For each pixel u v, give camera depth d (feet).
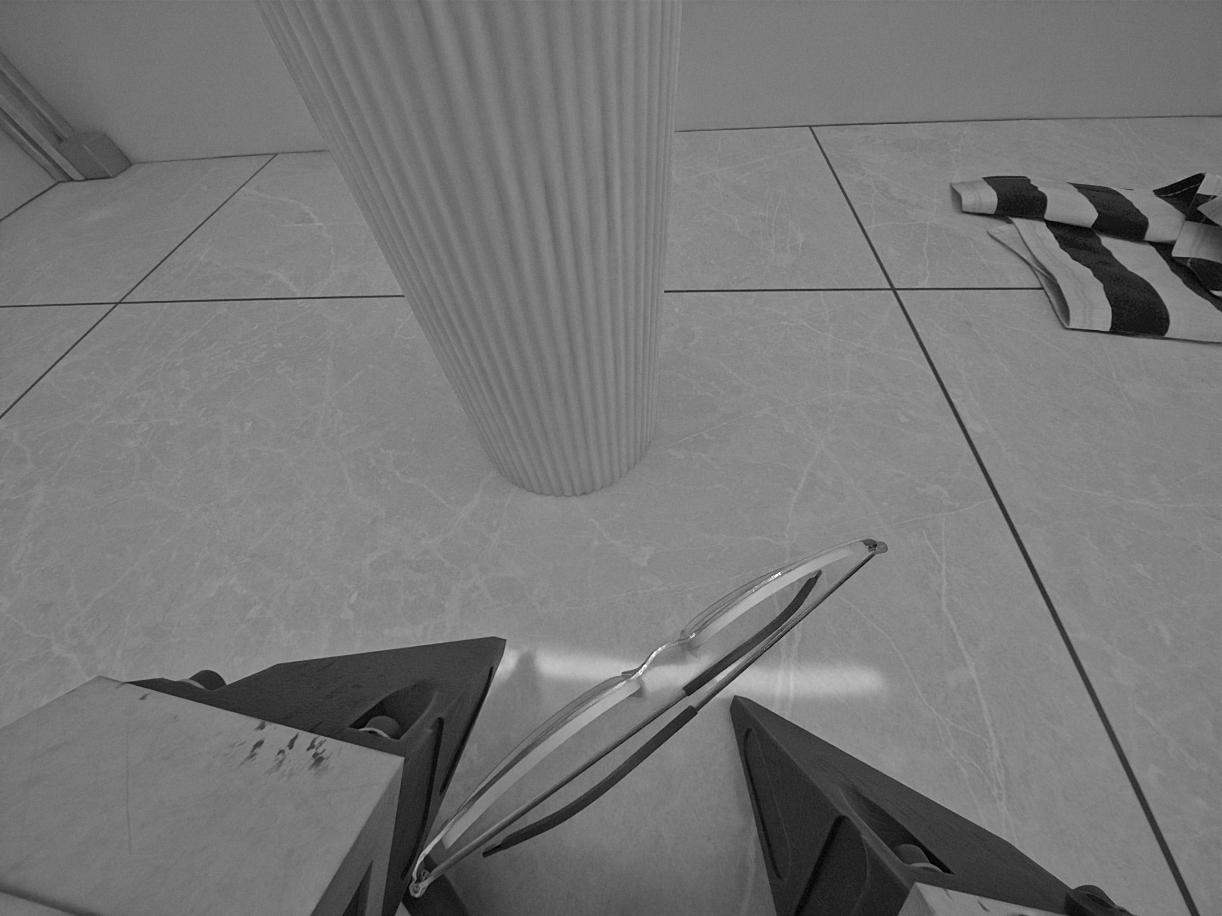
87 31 0.977
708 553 0.476
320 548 0.510
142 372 0.710
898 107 1.014
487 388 0.368
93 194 1.135
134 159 1.223
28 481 0.597
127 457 0.609
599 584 0.464
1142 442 0.515
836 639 0.419
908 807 0.236
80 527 0.548
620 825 0.352
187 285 0.848
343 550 0.506
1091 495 0.482
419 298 0.312
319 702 0.202
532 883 0.336
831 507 0.496
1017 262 0.719
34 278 0.910
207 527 0.536
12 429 0.657
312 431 0.612
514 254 0.256
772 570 0.460
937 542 0.465
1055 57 0.915
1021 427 0.539
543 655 0.429
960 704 0.382
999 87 0.967
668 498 0.516
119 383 0.699
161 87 1.068
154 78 1.052
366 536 0.514
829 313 0.678
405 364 0.676
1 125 1.074
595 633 0.437
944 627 0.418
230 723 0.165
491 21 0.170
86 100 1.099
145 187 1.133
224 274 0.861
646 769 0.372
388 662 0.268
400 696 0.234
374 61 0.181
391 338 0.713
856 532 0.477
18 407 0.684
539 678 0.417
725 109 1.043
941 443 0.533
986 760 0.359
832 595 0.442
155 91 1.076
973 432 0.539
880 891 0.179
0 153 1.082
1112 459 0.506
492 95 0.190
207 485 0.572
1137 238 0.705
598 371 0.358
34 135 1.092
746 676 0.407
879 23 0.893
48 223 1.057
